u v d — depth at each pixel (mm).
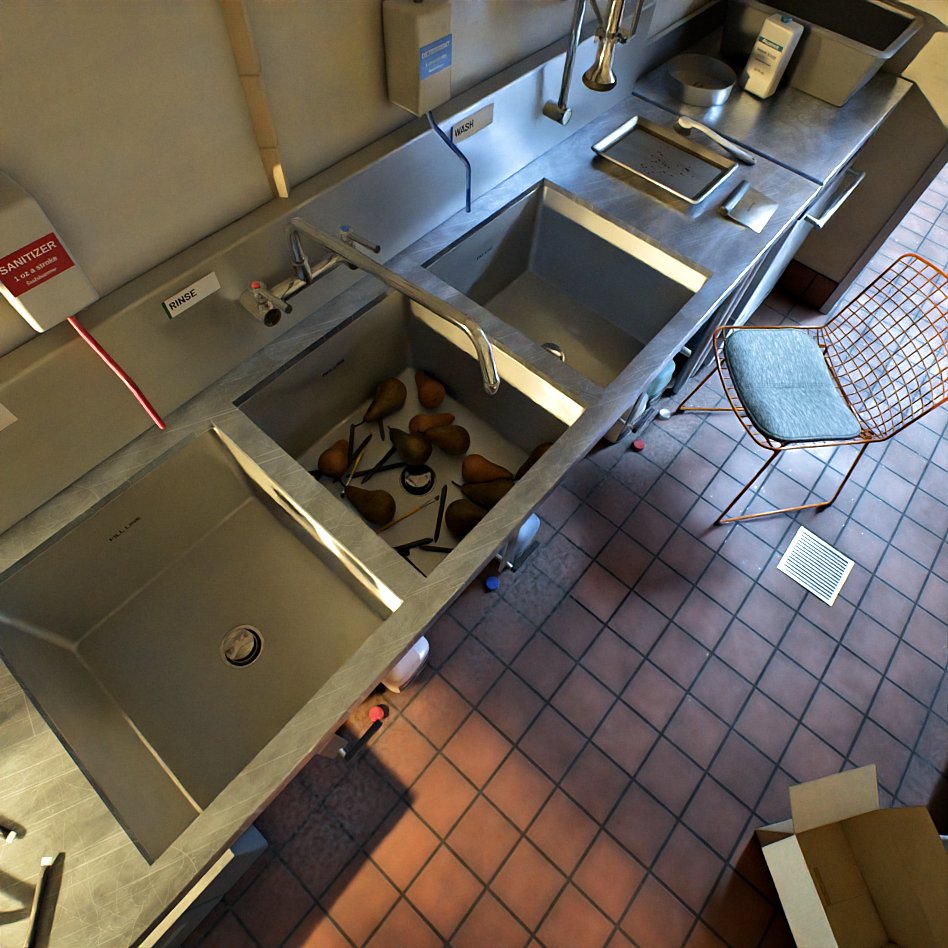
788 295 2592
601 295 1588
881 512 2046
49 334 818
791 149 1587
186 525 1175
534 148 1454
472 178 1327
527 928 1400
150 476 1011
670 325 1218
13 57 615
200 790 1004
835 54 1623
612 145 1541
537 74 1279
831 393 1716
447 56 993
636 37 1510
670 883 1461
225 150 875
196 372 1031
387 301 1256
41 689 851
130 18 678
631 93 1680
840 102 1704
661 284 1429
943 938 1243
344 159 1061
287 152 963
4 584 898
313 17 855
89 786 745
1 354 796
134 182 799
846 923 1425
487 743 1608
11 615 946
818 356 1778
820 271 2448
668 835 1515
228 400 1065
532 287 1678
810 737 1655
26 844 708
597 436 1070
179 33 729
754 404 1658
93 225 790
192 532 1205
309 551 1239
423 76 978
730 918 1428
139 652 1116
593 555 1910
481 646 1743
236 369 1102
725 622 1816
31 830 716
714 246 1356
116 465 985
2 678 805
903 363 2419
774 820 1544
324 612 1175
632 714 1665
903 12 1703
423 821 1505
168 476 1047
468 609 1798
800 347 1777
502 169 1400
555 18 1290
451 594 902
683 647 1770
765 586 1884
